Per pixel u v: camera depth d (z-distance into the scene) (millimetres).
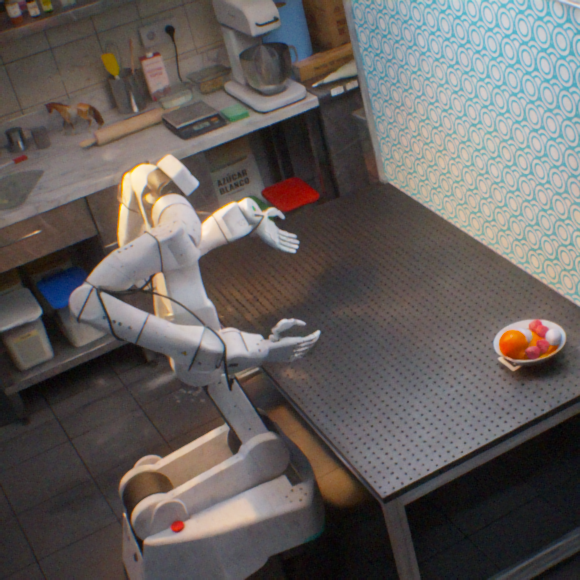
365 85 3990
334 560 3516
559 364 3093
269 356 2894
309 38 5029
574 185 3056
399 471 2832
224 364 2781
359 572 3593
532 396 2996
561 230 3219
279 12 4861
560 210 3177
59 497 4153
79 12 4368
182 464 3489
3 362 4405
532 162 3203
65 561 3859
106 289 2701
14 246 4218
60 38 4663
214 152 5065
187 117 4527
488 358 3169
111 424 4481
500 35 3068
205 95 4837
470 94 3356
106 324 2697
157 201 2922
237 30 4607
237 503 3378
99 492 4139
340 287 3620
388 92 3861
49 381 4815
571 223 3154
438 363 3188
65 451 4382
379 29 3716
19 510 4128
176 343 2740
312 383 3207
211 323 3118
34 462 4355
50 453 4387
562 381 3028
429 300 3470
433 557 3594
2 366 4410
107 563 3817
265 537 3345
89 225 4339
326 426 3032
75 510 4076
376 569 3593
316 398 3145
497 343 3136
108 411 4559
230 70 5047
